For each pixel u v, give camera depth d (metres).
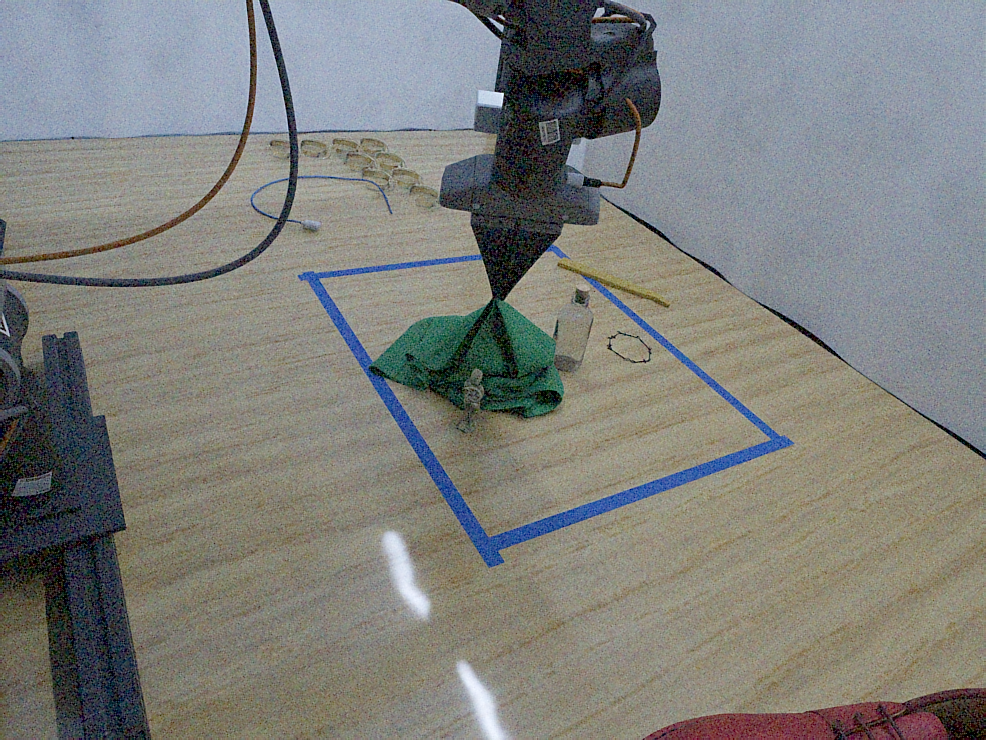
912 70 0.766
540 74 0.439
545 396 0.725
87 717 0.369
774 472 0.686
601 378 0.772
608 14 0.479
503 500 0.595
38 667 0.415
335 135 1.289
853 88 0.819
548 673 0.469
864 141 0.828
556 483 0.623
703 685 0.480
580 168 1.308
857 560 0.604
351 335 0.761
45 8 0.978
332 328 0.766
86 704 0.374
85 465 0.504
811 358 0.888
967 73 0.717
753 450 0.709
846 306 0.890
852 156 0.844
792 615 0.543
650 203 1.165
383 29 1.243
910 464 0.734
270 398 0.654
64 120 1.072
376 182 1.132
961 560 0.625
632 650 0.494
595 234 1.102
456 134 1.411
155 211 0.926
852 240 0.869
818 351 0.906
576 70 0.468
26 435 0.434
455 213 1.080
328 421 0.641
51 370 0.591
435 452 0.631
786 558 0.593
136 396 0.626
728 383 0.806
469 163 0.544
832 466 0.709
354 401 0.671
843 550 0.611
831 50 0.831
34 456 0.445
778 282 0.968
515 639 0.487
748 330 0.922
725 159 1.004
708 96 1.017
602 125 0.481
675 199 1.113
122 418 0.600
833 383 0.845
